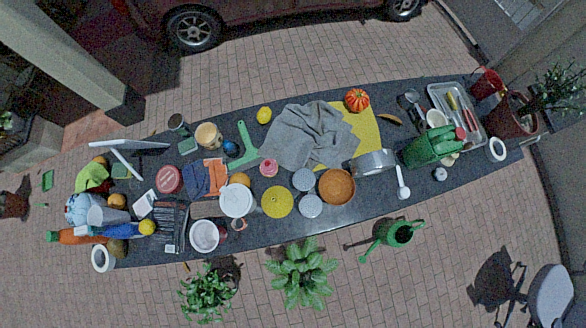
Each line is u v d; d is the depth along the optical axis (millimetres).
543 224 1371
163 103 1712
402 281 1303
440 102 768
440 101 769
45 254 1255
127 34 2065
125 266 585
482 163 701
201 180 645
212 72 1800
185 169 675
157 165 695
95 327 1109
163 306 1226
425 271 1317
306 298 1005
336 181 673
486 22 1692
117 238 508
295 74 1780
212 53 1874
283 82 1755
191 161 700
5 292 1045
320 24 1987
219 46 1901
